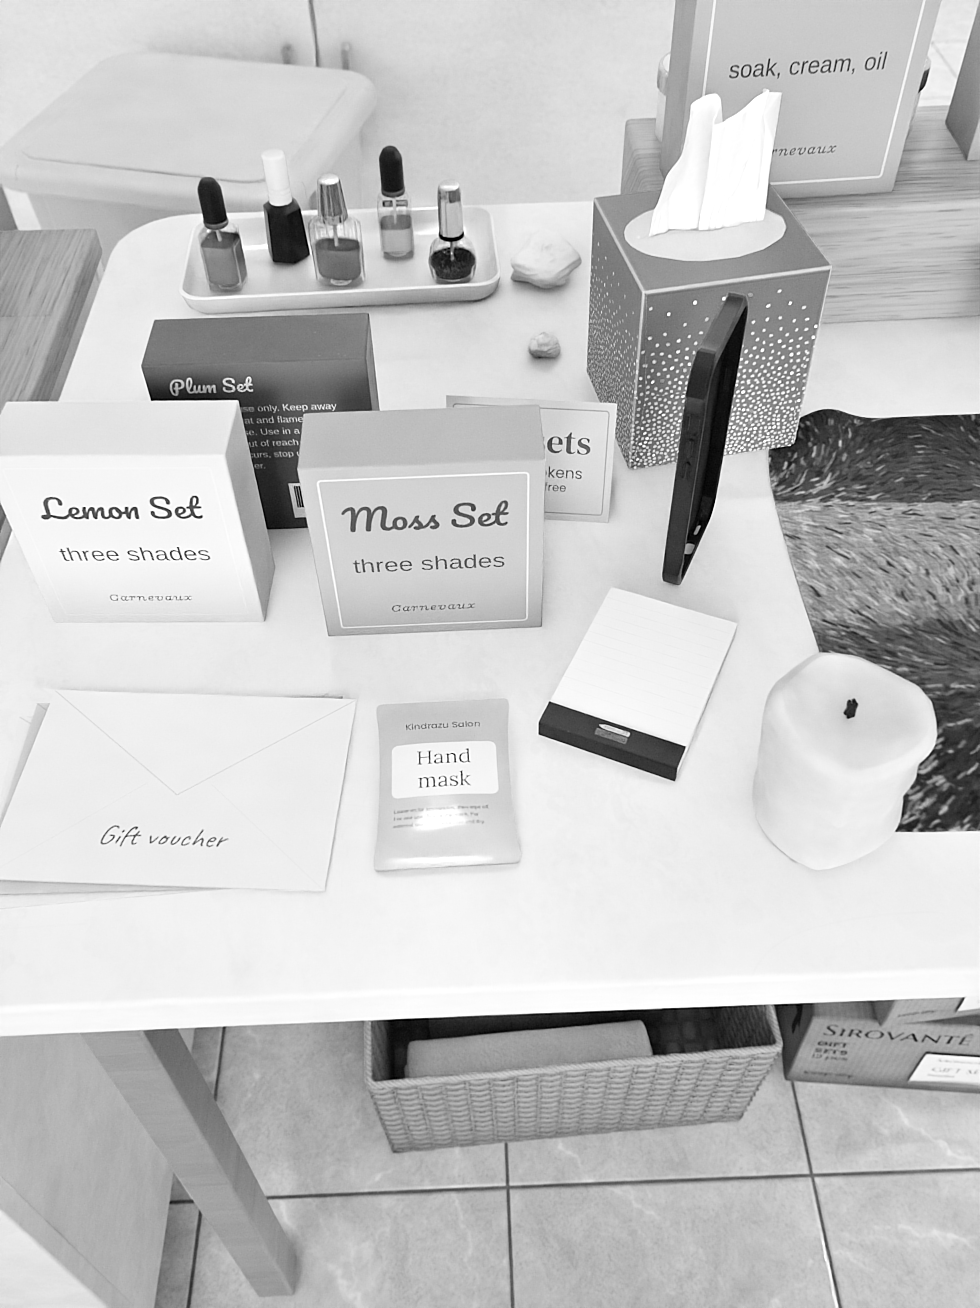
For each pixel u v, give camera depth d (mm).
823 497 710
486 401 671
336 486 560
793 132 745
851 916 521
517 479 561
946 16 3137
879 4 691
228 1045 1257
